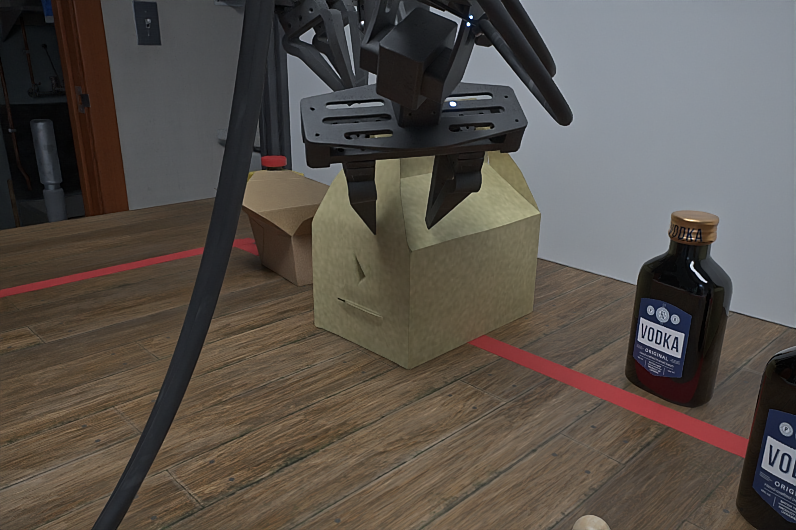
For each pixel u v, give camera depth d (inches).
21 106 145.56
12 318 24.28
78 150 72.17
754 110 23.67
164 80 74.72
